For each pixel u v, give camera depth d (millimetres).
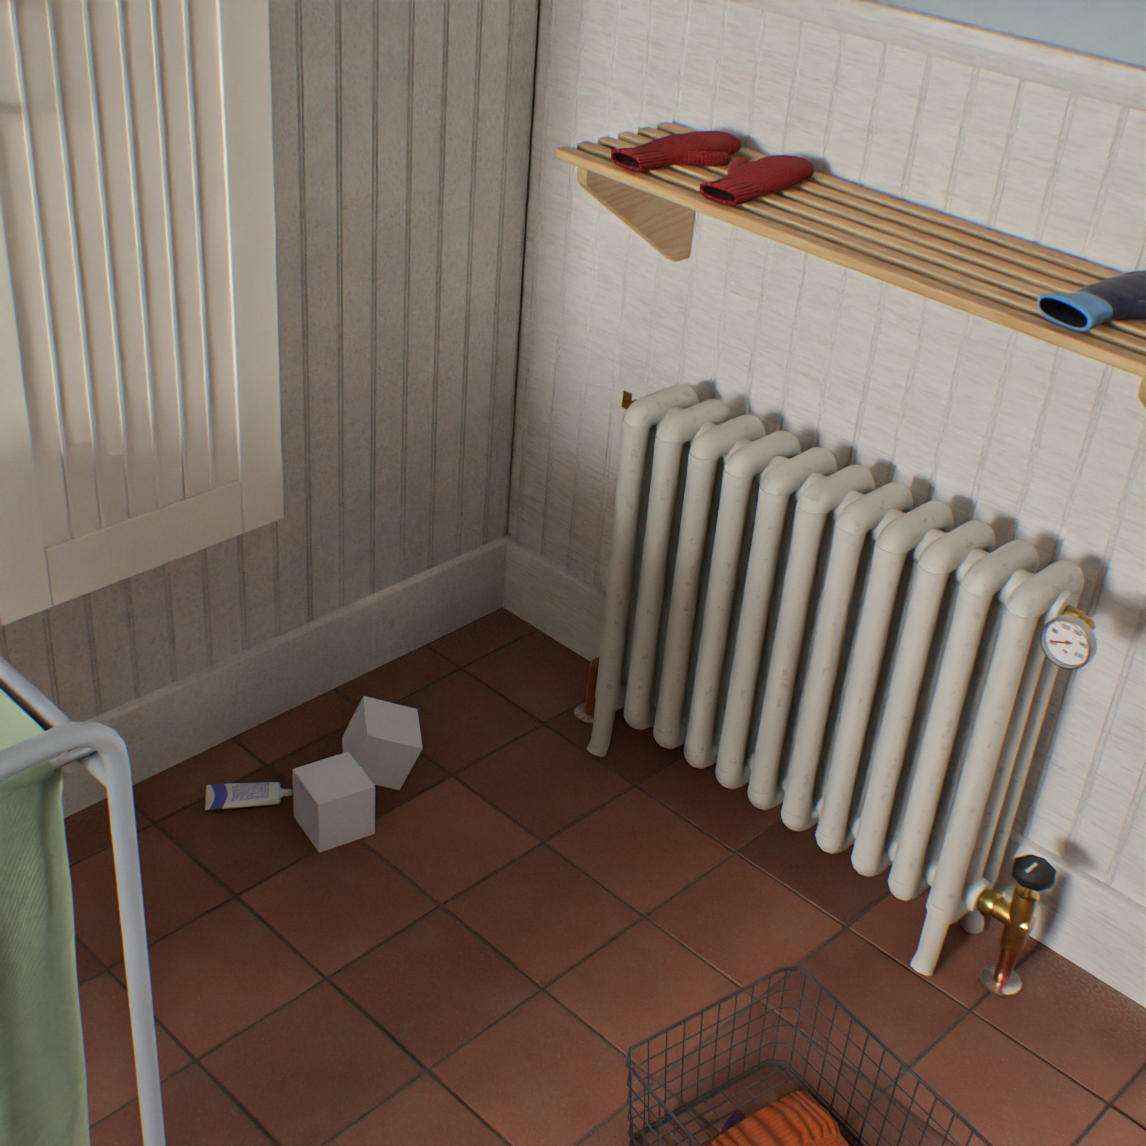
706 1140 1913
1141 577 1950
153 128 1687
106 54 1613
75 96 1608
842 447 2210
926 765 2038
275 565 2432
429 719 2577
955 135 1923
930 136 1948
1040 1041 2089
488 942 2169
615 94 2284
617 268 2400
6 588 1797
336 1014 2042
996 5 1831
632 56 2238
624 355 2453
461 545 2737
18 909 1201
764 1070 2014
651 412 2211
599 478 2591
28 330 1683
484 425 2645
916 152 1969
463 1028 2037
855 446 2194
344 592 2572
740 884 2299
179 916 2169
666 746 2409
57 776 1170
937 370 2056
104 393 1786
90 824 2312
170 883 2221
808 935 2222
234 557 2362
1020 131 1862
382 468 2511
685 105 2200
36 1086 1309
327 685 2615
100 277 1718
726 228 2223
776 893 2289
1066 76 1783
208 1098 1919
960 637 1930
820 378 2196
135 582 2245
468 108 2316
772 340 2233
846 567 2026
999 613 1951
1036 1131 1966
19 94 1565
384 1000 2067
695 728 2335
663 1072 2002
